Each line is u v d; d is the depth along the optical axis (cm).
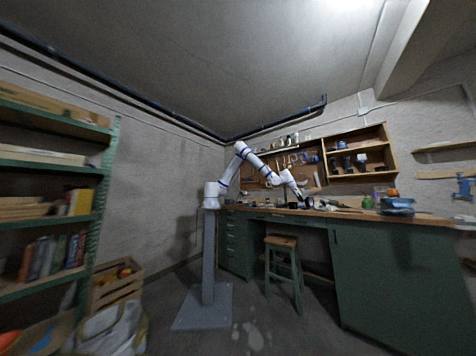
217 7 80.7
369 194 132.8
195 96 153.2
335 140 157.2
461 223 84.8
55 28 89.6
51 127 95.6
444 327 66.5
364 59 113.5
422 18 73.7
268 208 136.0
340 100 161.0
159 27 89.9
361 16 85.8
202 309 108.2
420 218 74.3
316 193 162.5
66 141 108.1
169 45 100.8
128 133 144.1
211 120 203.1
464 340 62.9
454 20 74.7
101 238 117.6
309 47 103.6
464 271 95.6
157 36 95.0
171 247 166.8
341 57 111.6
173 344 84.3
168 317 103.0
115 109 137.4
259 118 199.6
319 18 86.5
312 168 167.4
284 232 179.9
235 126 222.0
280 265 148.9
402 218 78.4
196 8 81.0
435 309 68.8
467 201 98.9
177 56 108.8
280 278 117.4
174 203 177.2
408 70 105.0
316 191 162.9
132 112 149.8
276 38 97.2
